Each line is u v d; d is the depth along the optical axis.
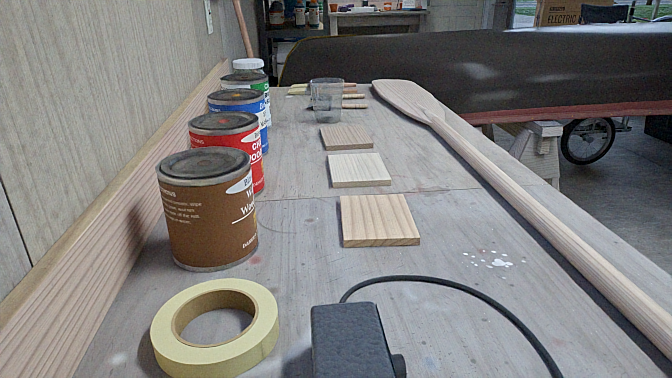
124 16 0.601
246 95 0.848
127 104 0.594
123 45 0.592
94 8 0.509
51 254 0.381
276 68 2.761
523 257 0.541
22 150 0.361
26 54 0.373
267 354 0.402
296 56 1.995
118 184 0.516
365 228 0.587
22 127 0.362
